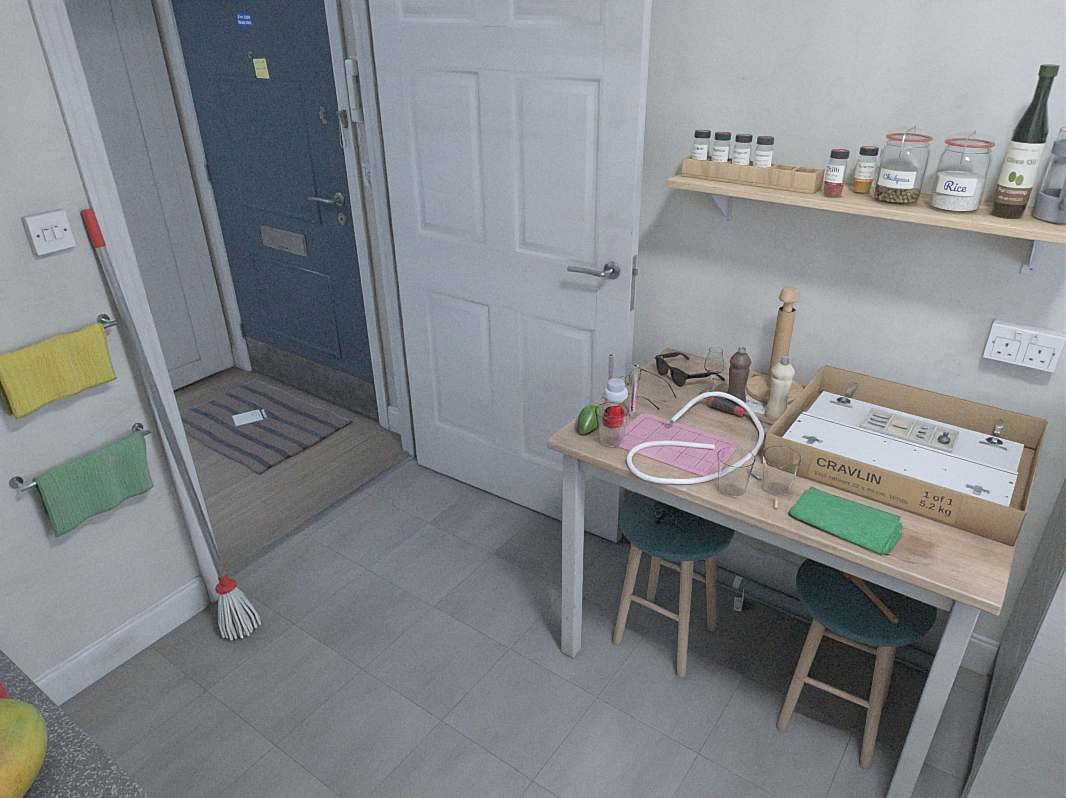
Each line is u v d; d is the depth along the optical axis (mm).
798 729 1998
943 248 1777
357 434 3323
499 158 2255
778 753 1936
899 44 1663
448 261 2541
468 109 2245
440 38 2195
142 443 2020
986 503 1490
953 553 1479
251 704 2083
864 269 1901
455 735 1991
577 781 1873
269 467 3092
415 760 1928
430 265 2595
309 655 2233
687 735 1985
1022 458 1761
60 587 2009
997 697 1697
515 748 1956
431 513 2824
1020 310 1736
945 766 1900
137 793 884
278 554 2629
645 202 2181
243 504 2883
